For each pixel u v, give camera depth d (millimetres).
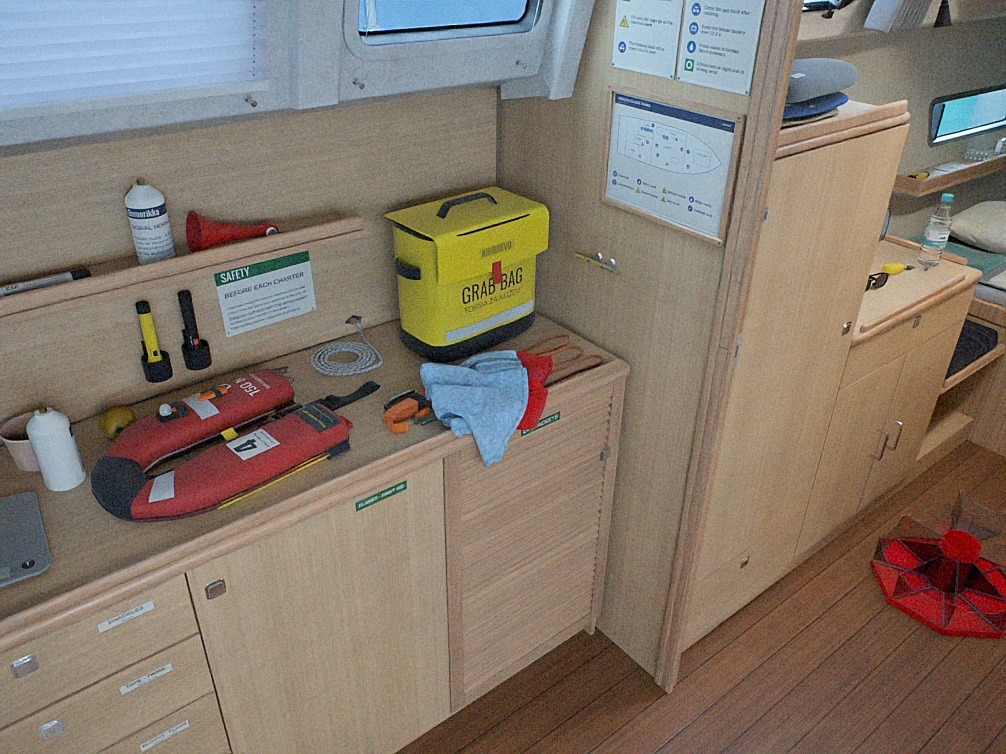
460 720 2037
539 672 2167
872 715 2067
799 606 2383
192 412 1490
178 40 1125
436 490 1583
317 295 1804
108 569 1235
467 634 1870
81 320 1504
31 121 1082
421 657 1781
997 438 3040
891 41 2952
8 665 1158
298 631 1503
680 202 1573
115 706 1308
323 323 1845
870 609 2377
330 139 1668
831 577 2486
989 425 3048
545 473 1788
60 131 1115
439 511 1615
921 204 3376
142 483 1346
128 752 1366
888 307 2187
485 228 1678
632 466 1950
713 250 1551
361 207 1781
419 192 1862
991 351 2826
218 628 1377
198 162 1518
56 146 1250
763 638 2277
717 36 1394
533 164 1890
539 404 1636
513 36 1564
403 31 1428
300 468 1444
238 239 1593
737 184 1447
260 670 1483
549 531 1910
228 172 1562
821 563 2538
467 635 1869
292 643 1506
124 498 1314
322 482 1425
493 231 1691
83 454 1485
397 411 1572
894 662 2212
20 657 1165
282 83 1299
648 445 1880
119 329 1555
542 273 1992
